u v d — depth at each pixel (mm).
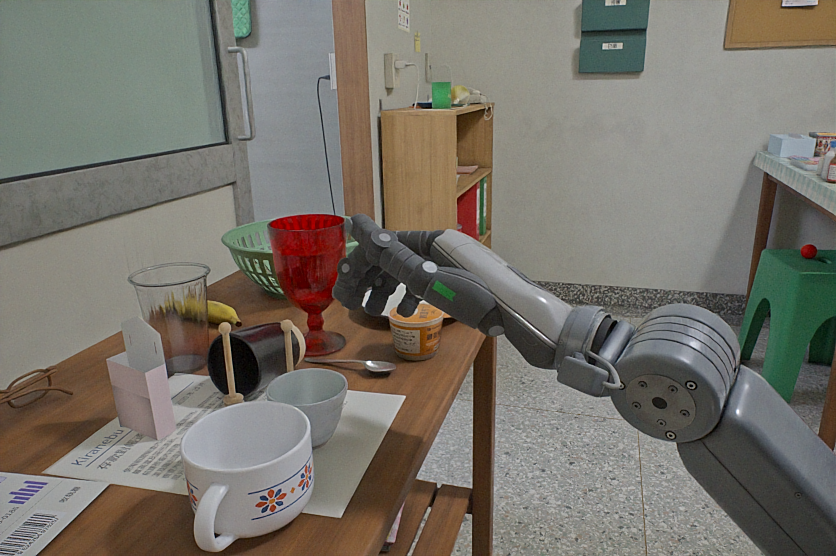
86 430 642
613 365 463
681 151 2697
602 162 2806
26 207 860
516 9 2709
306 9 2260
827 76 2460
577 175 2855
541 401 2121
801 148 2343
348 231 544
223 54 1266
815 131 2530
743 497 440
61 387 736
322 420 572
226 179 1309
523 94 2812
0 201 823
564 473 1732
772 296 2092
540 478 1713
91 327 1001
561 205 2919
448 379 735
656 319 466
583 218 2908
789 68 2488
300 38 2300
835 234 2626
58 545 481
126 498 534
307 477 492
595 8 2571
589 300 3022
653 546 1456
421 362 781
